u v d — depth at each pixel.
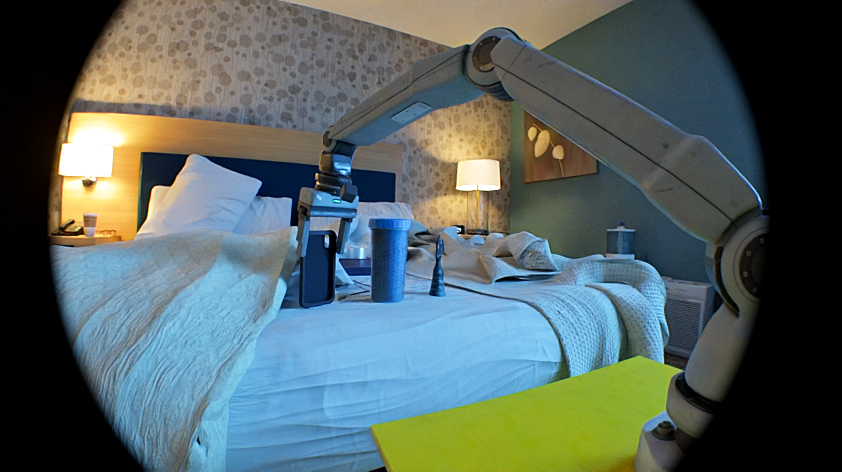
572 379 0.485
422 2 2.454
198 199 1.857
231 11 2.233
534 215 3.154
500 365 0.569
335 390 0.442
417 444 0.335
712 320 0.258
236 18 2.253
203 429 0.318
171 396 0.319
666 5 1.930
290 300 0.689
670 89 1.988
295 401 0.418
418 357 0.511
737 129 1.597
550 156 2.938
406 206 2.733
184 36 2.092
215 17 2.184
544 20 2.595
